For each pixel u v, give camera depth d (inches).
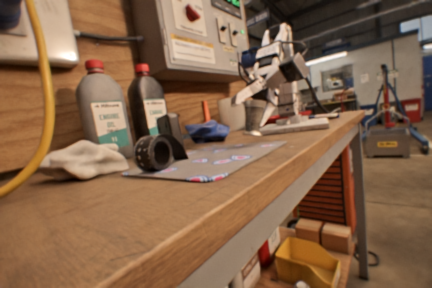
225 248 7.56
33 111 19.46
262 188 7.78
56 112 20.83
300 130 20.34
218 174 8.91
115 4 25.71
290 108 22.06
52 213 7.46
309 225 43.94
